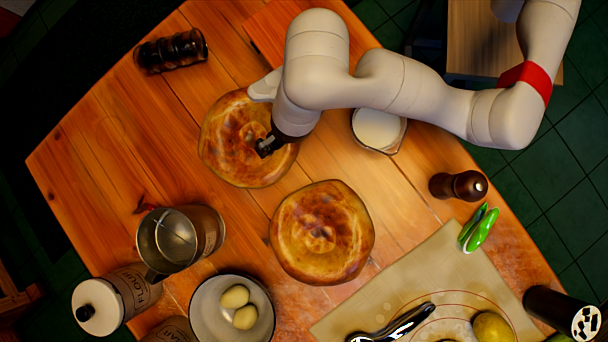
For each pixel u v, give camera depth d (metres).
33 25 1.737
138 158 0.708
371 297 0.659
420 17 1.134
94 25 1.680
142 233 0.579
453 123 0.460
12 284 1.603
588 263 1.439
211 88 0.689
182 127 0.696
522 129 0.408
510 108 0.405
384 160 0.654
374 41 0.653
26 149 1.737
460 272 0.640
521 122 0.406
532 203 1.467
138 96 0.706
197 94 0.692
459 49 0.760
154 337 0.588
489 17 0.751
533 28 0.424
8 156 1.754
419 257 0.648
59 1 1.714
